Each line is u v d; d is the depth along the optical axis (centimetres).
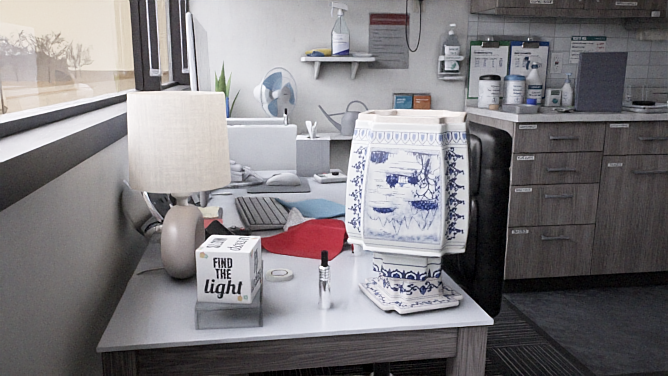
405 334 83.8
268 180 178.7
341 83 307.3
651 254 290.0
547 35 320.5
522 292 290.7
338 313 86.3
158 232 109.6
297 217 124.8
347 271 104.2
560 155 270.8
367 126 83.7
